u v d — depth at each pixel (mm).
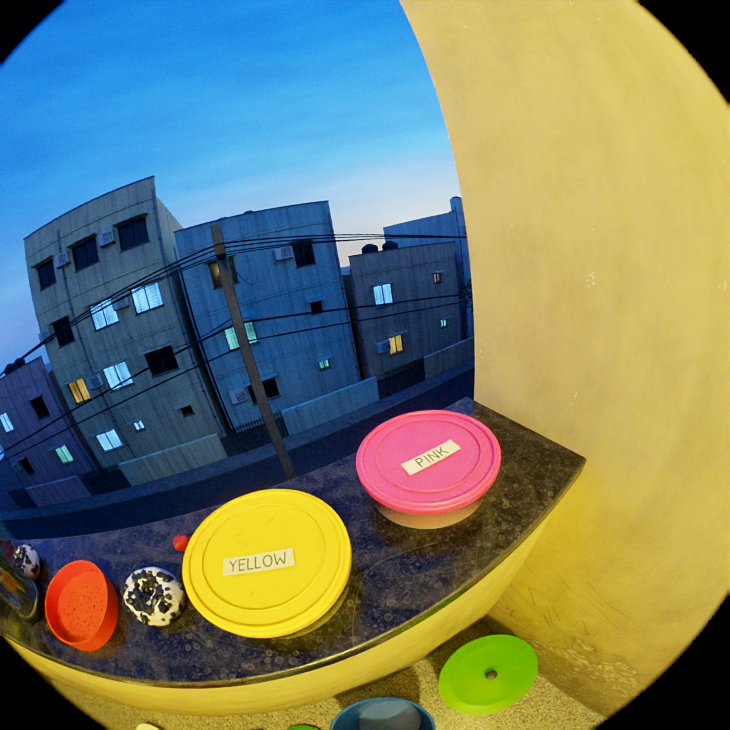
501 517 232
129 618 126
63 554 170
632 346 185
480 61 193
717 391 84
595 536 234
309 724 253
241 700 164
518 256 297
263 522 235
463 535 227
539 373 317
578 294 236
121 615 125
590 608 203
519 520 220
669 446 142
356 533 259
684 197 80
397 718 266
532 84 162
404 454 303
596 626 170
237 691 141
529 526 208
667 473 139
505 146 243
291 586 166
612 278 191
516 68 163
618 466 210
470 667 301
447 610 252
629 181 131
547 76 139
